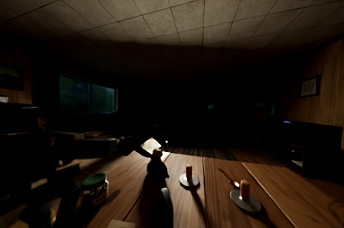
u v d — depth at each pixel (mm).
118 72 2508
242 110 3889
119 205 259
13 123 124
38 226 117
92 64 2088
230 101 3983
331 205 266
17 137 107
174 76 2747
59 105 1815
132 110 3943
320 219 231
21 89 1466
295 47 1463
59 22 1093
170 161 488
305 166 1233
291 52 1586
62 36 1305
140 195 291
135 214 237
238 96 3908
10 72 1386
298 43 1378
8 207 89
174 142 2521
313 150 1208
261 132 2770
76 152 104
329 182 1145
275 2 868
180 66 2134
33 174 99
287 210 251
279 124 2161
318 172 1203
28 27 1165
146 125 4900
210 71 2374
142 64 2060
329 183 1129
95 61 1959
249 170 421
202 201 273
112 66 2170
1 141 98
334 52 1305
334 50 1306
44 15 1014
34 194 108
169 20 1052
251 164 470
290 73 1935
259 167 445
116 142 142
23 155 103
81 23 1102
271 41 1345
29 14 1006
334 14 967
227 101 4011
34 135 138
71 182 148
